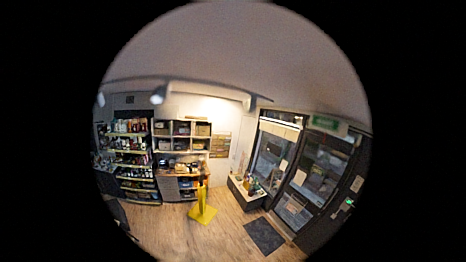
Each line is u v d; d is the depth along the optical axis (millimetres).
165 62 418
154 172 1593
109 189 846
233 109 2204
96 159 740
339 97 369
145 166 1286
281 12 78
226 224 1555
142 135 1158
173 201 1808
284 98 1034
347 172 628
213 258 775
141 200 1324
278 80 575
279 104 1536
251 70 526
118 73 318
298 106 1216
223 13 119
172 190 1672
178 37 214
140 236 626
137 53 220
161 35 170
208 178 2052
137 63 317
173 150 1691
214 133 2182
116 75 330
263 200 2096
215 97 1953
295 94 752
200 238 1132
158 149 1579
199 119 1755
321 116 659
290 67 356
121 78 431
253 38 227
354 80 139
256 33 196
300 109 1365
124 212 825
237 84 908
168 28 145
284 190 1614
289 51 240
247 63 442
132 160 1192
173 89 1379
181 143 1717
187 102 1753
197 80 831
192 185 1904
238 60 424
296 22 92
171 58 383
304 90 576
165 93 712
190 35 216
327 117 602
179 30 173
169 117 1432
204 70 608
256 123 2467
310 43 145
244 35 219
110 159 1051
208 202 2078
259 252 919
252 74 588
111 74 267
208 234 1257
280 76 502
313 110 1097
